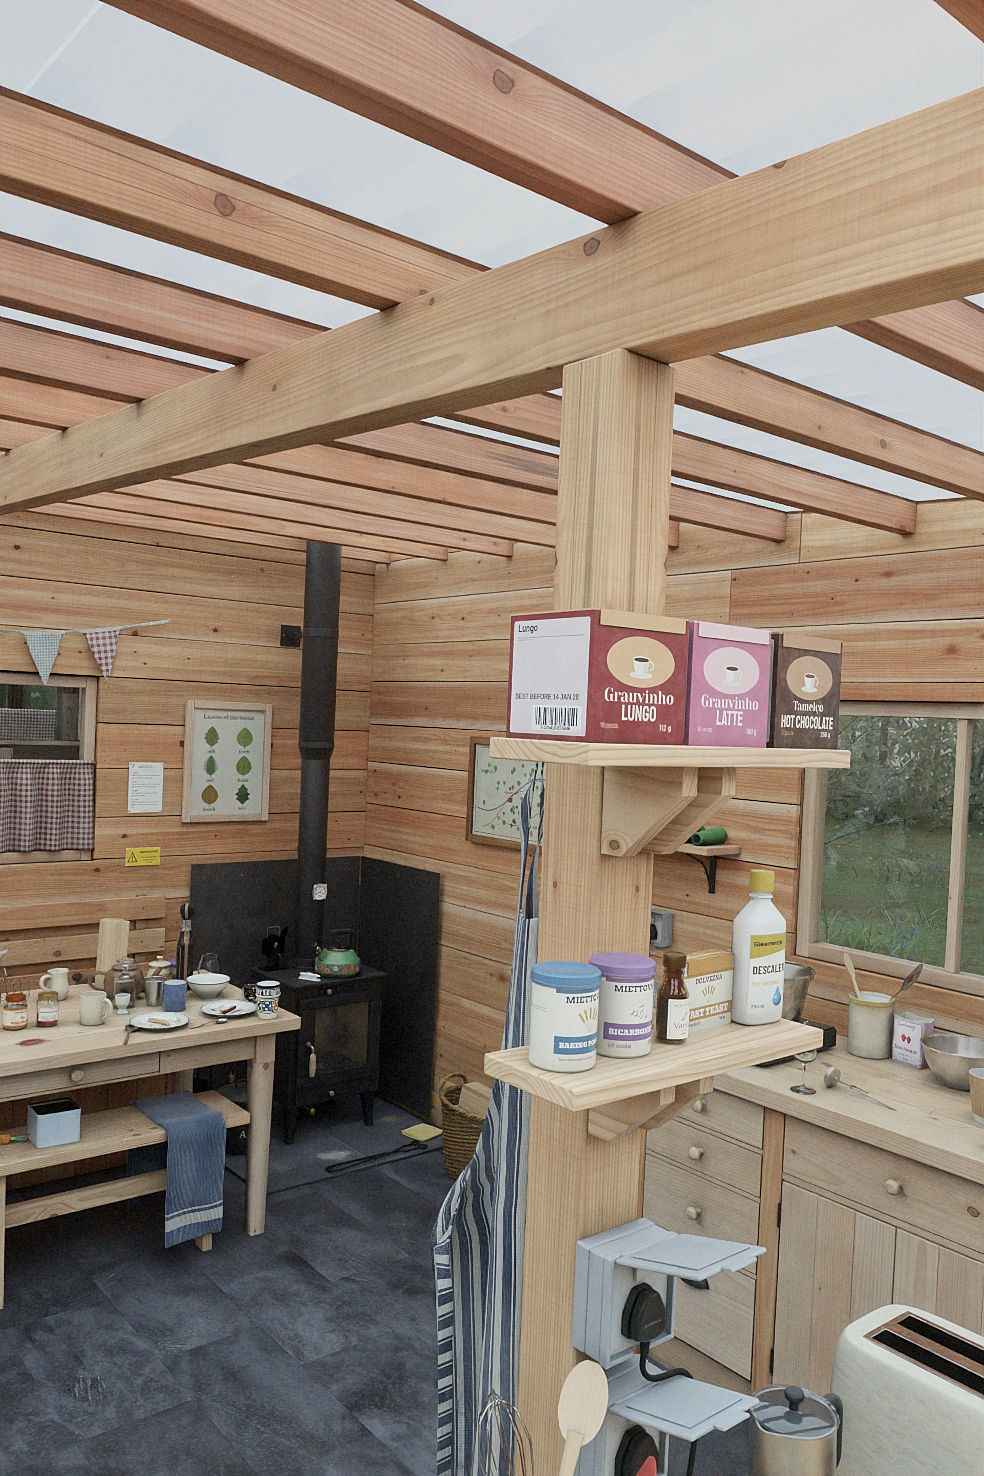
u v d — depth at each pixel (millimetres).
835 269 978
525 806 1327
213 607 4829
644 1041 1100
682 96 1154
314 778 4812
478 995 4668
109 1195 3576
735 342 1126
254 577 4946
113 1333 3174
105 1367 3009
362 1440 2752
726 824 3676
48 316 1684
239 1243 3743
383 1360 3099
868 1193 2612
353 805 5327
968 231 884
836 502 2924
